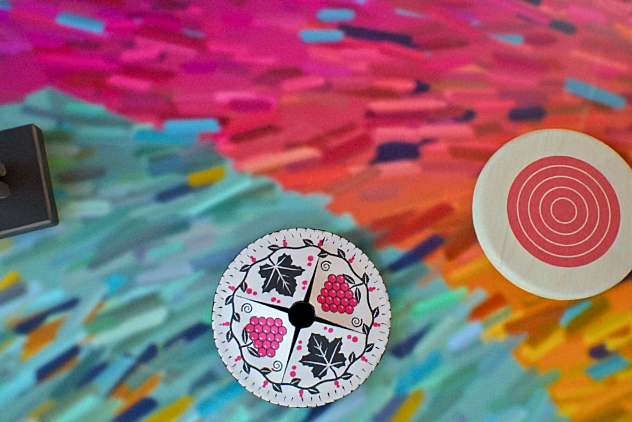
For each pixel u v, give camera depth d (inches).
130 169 14.27
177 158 14.36
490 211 14.00
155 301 13.70
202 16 15.08
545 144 14.37
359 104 14.79
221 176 14.32
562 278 13.76
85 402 13.23
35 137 13.87
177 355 13.49
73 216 14.00
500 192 14.10
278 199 14.26
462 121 14.81
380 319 13.57
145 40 14.90
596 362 13.81
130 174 14.24
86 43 14.83
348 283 13.63
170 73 14.76
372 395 13.49
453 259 14.14
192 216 14.11
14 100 14.49
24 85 14.57
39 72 14.64
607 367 13.80
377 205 14.32
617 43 15.36
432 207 14.36
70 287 13.69
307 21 15.16
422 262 14.10
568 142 14.40
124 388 13.32
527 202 14.07
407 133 14.69
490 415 13.50
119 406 13.24
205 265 13.90
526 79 15.08
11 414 13.13
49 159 14.24
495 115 14.87
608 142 14.84
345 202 14.31
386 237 14.18
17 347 13.40
